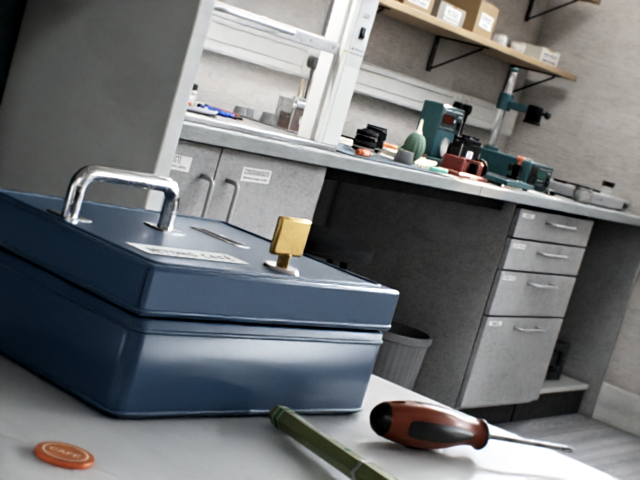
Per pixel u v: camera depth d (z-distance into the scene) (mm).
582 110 5047
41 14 1081
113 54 1033
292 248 723
